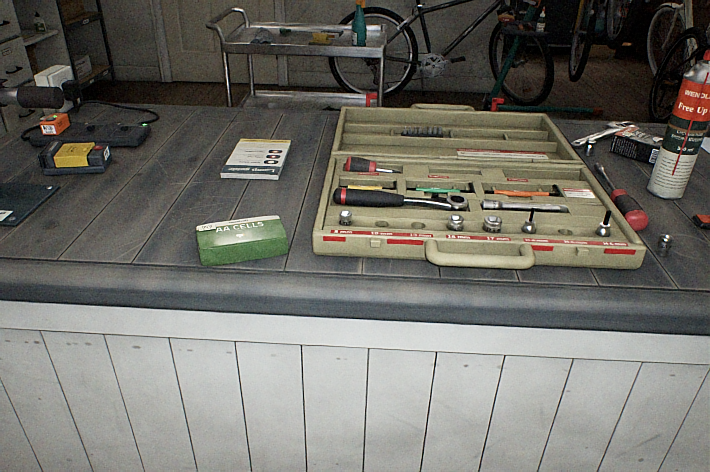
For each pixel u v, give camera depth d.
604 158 1.050
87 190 0.895
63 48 3.613
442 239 0.716
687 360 0.730
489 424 0.841
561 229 0.762
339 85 4.399
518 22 3.246
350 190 0.806
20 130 1.119
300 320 0.729
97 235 0.776
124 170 0.963
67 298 0.699
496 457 0.879
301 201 0.876
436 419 0.839
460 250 0.722
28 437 0.919
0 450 0.943
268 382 0.817
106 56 4.388
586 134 1.159
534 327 0.714
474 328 0.720
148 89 4.286
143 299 0.692
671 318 0.663
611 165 1.022
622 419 0.817
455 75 4.320
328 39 2.316
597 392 0.791
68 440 0.917
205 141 1.084
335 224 0.756
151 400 0.852
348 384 0.809
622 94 4.424
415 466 0.901
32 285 0.691
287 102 2.588
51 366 0.825
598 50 5.455
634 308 0.664
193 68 4.405
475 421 0.837
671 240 0.742
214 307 0.693
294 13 4.141
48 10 3.490
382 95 2.211
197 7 4.160
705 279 0.712
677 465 0.867
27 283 0.691
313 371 0.799
